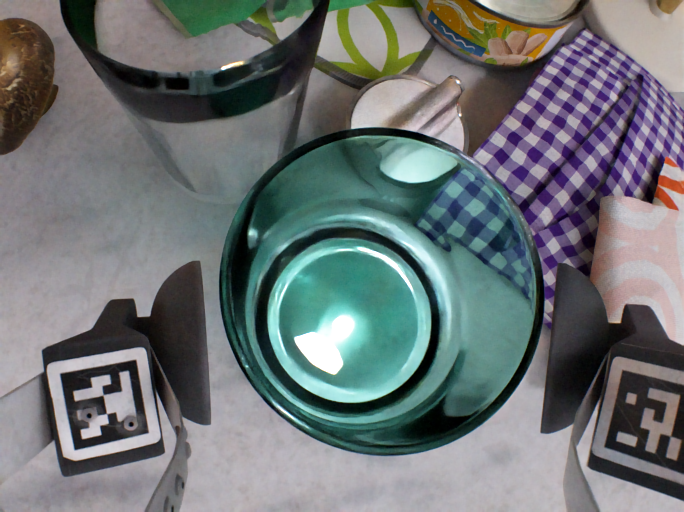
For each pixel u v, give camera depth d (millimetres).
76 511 161
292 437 176
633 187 194
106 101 217
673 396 66
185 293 104
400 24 237
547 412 91
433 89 196
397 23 237
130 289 190
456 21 213
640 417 69
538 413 182
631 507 170
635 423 70
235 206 204
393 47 232
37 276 189
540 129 200
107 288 190
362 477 172
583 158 195
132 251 195
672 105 226
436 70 233
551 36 207
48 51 185
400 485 172
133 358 84
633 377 71
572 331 90
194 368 98
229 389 180
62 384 77
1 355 178
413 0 238
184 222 201
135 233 198
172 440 173
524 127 201
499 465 175
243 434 175
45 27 231
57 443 74
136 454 82
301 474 171
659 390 68
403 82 210
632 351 73
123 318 96
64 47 227
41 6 235
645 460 67
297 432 176
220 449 173
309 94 224
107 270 192
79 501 162
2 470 63
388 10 240
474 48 220
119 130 213
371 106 205
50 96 205
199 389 99
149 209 202
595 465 73
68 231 196
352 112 205
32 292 187
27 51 176
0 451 63
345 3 226
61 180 203
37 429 73
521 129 201
